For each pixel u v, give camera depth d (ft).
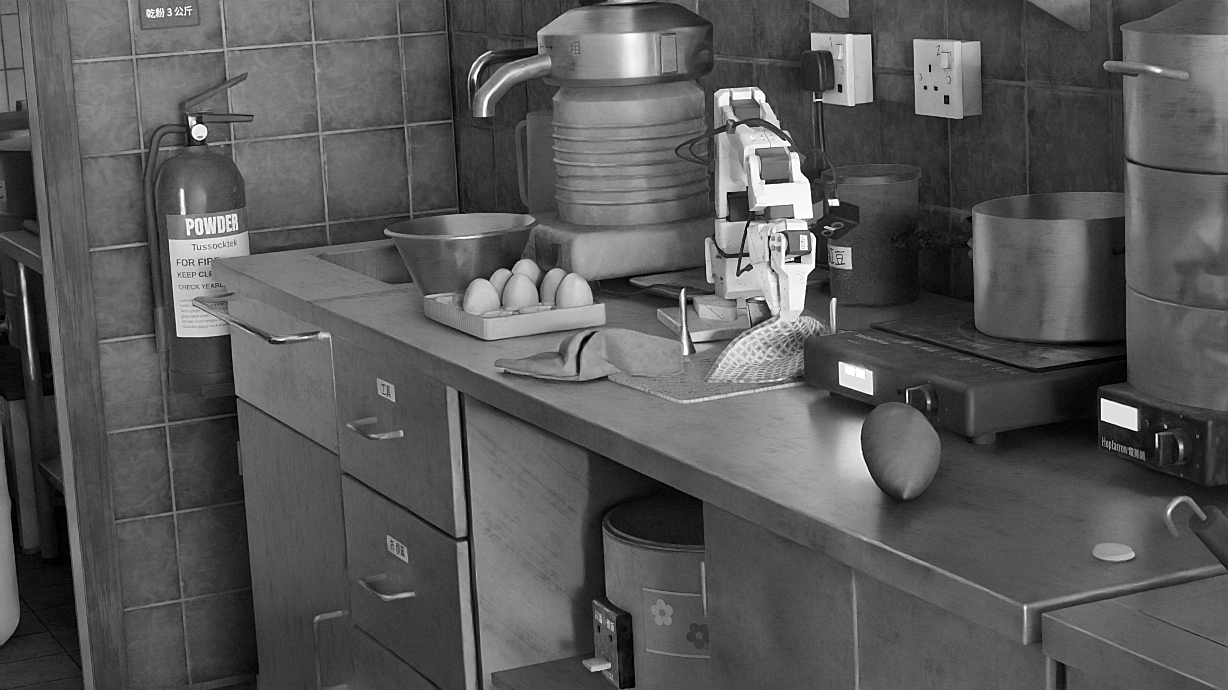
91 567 13.246
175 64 13.070
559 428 7.681
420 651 9.410
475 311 9.017
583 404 7.693
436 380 8.667
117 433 13.241
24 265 16.089
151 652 13.508
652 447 7.070
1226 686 4.786
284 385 10.635
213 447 13.484
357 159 13.592
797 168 8.070
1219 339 6.077
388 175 13.685
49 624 15.098
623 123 9.814
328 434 10.139
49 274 13.064
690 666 8.275
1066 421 7.107
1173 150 6.101
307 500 10.539
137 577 13.408
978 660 5.704
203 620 13.611
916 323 7.663
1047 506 6.187
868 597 6.144
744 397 7.668
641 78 9.742
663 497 8.742
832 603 6.322
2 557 14.477
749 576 6.740
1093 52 8.251
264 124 13.332
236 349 11.274
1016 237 7.212
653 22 9.764
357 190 13.620
